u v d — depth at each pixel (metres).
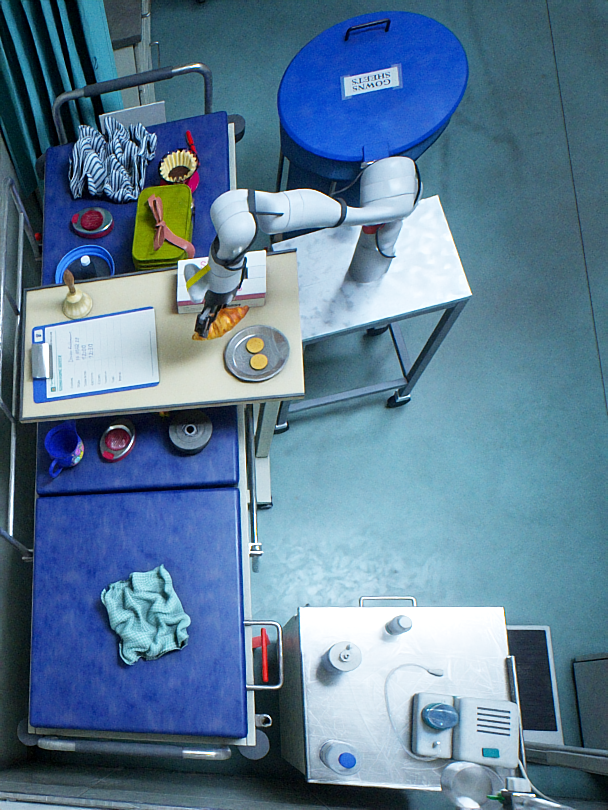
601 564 2.191
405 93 1.790
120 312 1.803
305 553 2.466
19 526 2.496
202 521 1.810
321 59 1.885
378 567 2.384
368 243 1.741
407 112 1.781
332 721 1.605
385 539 2.396
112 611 1.775
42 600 1.898
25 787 1.826
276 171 2.794
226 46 2.980
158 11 3.123
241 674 1.706
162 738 1.812
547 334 2.372
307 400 2.375
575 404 2.303
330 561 2.435
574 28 2.551
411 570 2.351
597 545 2.204
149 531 1.847
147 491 1.906
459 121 2.611
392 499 2.415
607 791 2.071
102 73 2.071
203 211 1.988
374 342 2.541
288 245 1.974
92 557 1.880
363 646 1.617
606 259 2.363
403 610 1.607
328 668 1.630
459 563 2.312
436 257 1.843
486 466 2.346
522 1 2.630
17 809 1.190
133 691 1.775
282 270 1.697
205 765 2.424
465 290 1.804
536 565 2.244
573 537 2.228
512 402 2.362
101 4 1.912
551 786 2.114
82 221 2.073
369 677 1.600
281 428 2.530
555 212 2.443
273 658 2.427
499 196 2.512
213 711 1.707
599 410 2.278
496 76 2.603
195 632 1.758
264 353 1.664
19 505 2.502
